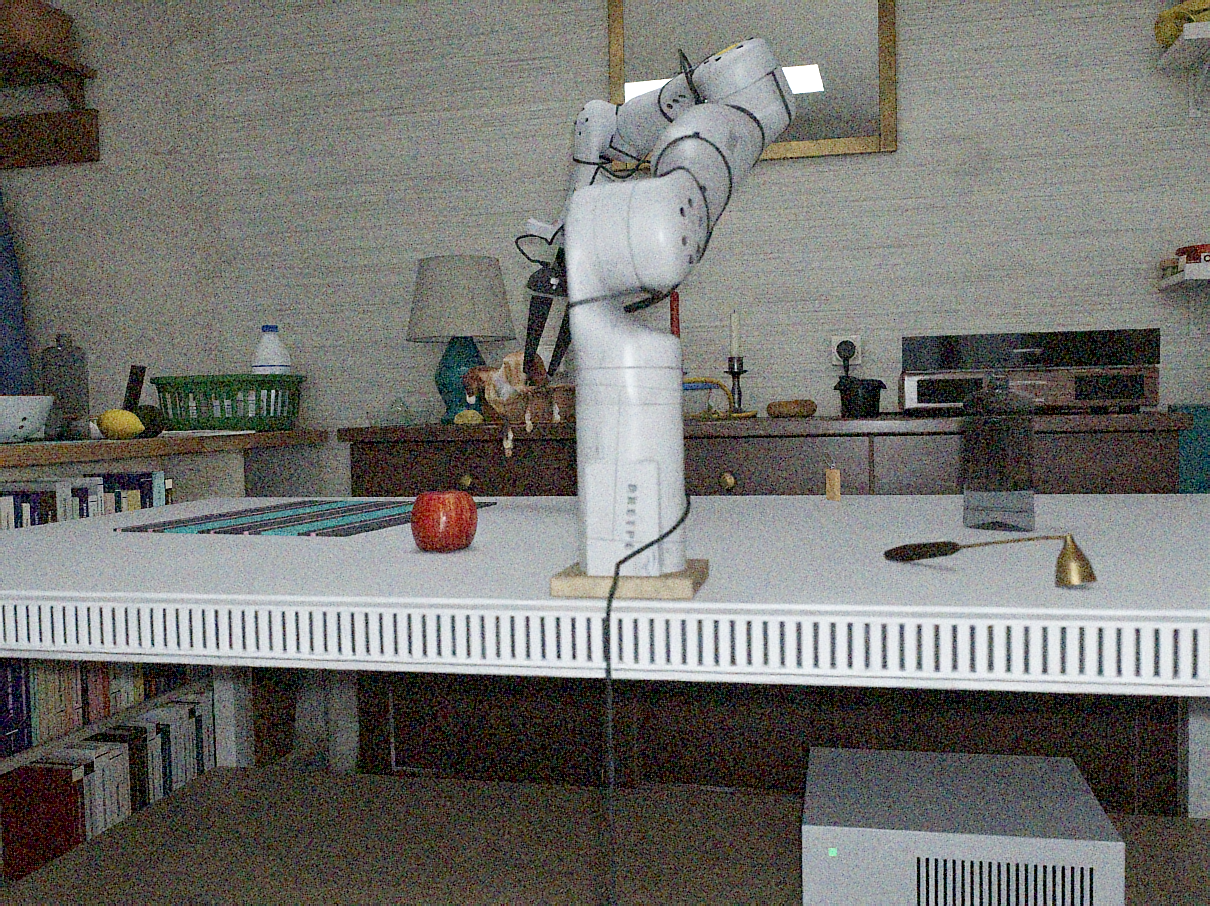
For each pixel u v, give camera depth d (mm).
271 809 1856
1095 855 1262
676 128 1064
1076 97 2281
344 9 2658
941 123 2347
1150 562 1045
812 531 1357
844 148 2380
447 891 1526
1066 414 1911
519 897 1502
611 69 2492
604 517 925
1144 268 2266
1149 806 1879
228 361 2779
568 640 880
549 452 2103
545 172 2559
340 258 2692
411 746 2202
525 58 2557
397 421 2677
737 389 2382
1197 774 1723
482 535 1392
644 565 920
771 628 844
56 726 1857
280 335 2741
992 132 2324
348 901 1500
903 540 1251
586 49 2522
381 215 2661
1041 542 1207
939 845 1300
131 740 2044
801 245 2429
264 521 1590
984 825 1318
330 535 1413
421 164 2631
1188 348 2254
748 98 1236
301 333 2727
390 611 910
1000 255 2332
